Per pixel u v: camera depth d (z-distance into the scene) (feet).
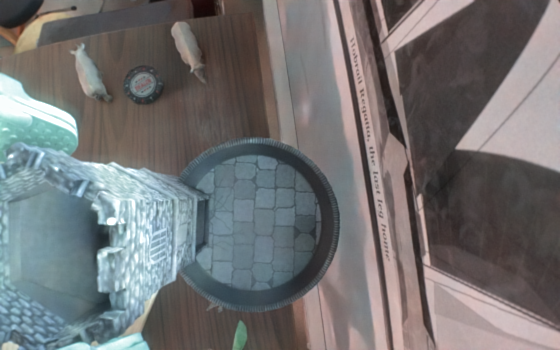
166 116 1.848
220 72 1.887
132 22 2.474
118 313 0.302
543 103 0.546
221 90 1.878
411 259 1.248
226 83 1.883
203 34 1.904
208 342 1.749
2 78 0.273
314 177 0.767
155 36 1.888
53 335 0.343
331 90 2.237
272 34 4.283
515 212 0.667
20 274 0.402
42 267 0.419
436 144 0.971
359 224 1.995
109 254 0.289
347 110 1.938
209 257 0.796
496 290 0.753
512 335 0.692
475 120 0.769
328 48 2.157
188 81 1.873
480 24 0.681
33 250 0.412
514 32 0.582
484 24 0.668
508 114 0.650
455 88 0.830
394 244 1.404
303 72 3.181
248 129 1.865
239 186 0.798
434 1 0.843
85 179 0.303
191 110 1.859
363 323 2.160
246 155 0.797
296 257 0.800
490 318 0.781
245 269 0.799
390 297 1.519
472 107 0.772
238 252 0.798
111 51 1.867
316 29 2.404
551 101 0.525
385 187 1.428
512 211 0.677
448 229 0.961
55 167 0.288
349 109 1.897
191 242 0.629
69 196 0.439
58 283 0.430
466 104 0.795
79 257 0.447
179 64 1.880
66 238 0.437
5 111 0.267
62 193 0.434
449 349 1.001
